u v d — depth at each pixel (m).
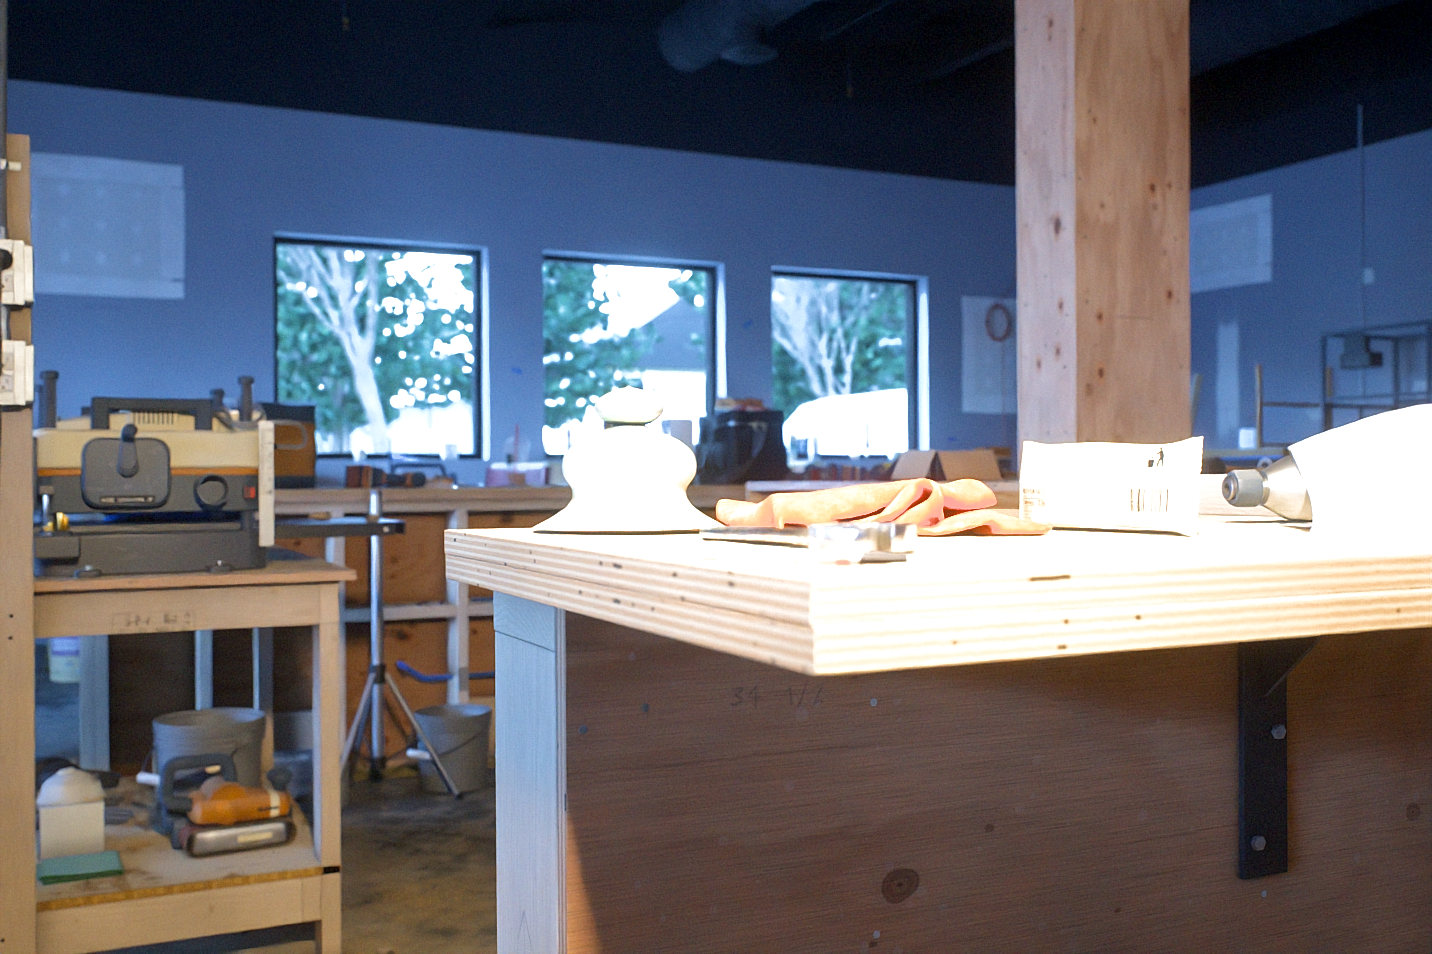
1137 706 1.072
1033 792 1.027
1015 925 1.020
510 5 8.784
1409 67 9.461
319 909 2.736
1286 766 1.134
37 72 8.013
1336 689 1.169
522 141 9.302
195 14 8.392
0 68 2.441
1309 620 0.631
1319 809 1.160
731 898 0.917
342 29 8.778
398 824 3.840
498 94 9.228
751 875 0.924
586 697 0.872
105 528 2.703
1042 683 1.031
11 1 7.954
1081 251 3.271
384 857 3.509
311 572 2.700
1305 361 10.271
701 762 0.907
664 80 9.761
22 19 7.979
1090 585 0.579
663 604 0.648
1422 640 1.216
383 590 4.551
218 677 4.325
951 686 0.995
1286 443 9.735
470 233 9.145
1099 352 3.296
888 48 10.586
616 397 0.954
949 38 10.835
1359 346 8.945
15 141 2.466
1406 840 1.207
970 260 10.925
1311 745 1.156
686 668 0.902
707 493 4.886
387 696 4.557
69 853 2.806
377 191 8.875
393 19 8.920
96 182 8.151
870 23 10.514
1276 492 1.030
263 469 2.761
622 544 0.787
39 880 2.619
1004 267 11.071
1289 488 1.026
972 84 10.932
